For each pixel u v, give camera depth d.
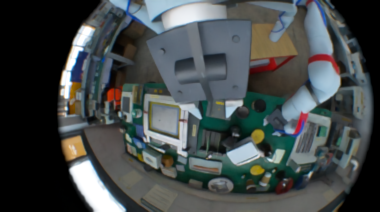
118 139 0.897
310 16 0.067
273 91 1.184
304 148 0.442
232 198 0.497
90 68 0.645
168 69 0.082
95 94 0.795
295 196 0.396
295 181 0.490
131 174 0.492
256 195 0.533
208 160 0.567
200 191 0.547
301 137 0.451
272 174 0.520
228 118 0.513
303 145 0.443
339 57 0.585
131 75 1.519
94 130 0.716
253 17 1.102
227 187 0.532
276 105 0.484
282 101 0.486
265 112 0.506
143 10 0.137
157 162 0.571
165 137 0.522
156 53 0.067
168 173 0.588
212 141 0.539
